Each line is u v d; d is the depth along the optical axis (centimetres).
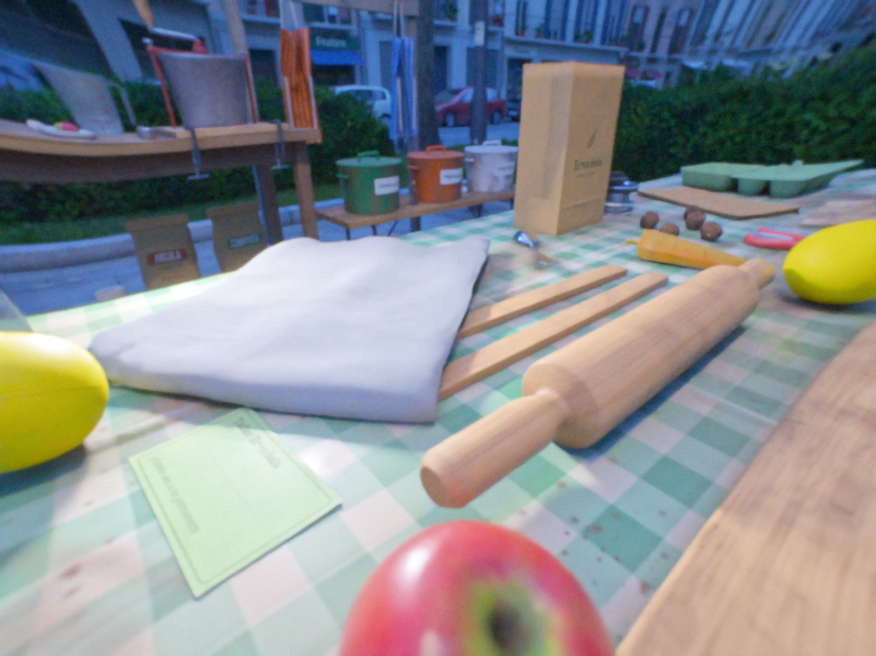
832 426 21.8
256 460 22.4
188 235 167.0
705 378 28.4
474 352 30.1
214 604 16.0
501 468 18.1
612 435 23.8
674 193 79.6
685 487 20.5
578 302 39.2
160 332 31.3
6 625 16.4
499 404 26.3
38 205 324.2
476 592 9.8
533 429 19.4
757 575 15.1
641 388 22.4
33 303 224.3
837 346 31.8
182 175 357.9
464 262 42.8
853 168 294.4
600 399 20.4
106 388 23.3
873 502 18.1
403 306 36.6
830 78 297.7
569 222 59.0
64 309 156.9
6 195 315.0
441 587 9.6
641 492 20.3
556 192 55.9
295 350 29.5
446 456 17.4
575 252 51.8
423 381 24.7
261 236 183.7
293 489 20.7
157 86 367.5
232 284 41.2
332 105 421.3
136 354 28.2
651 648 13.1
